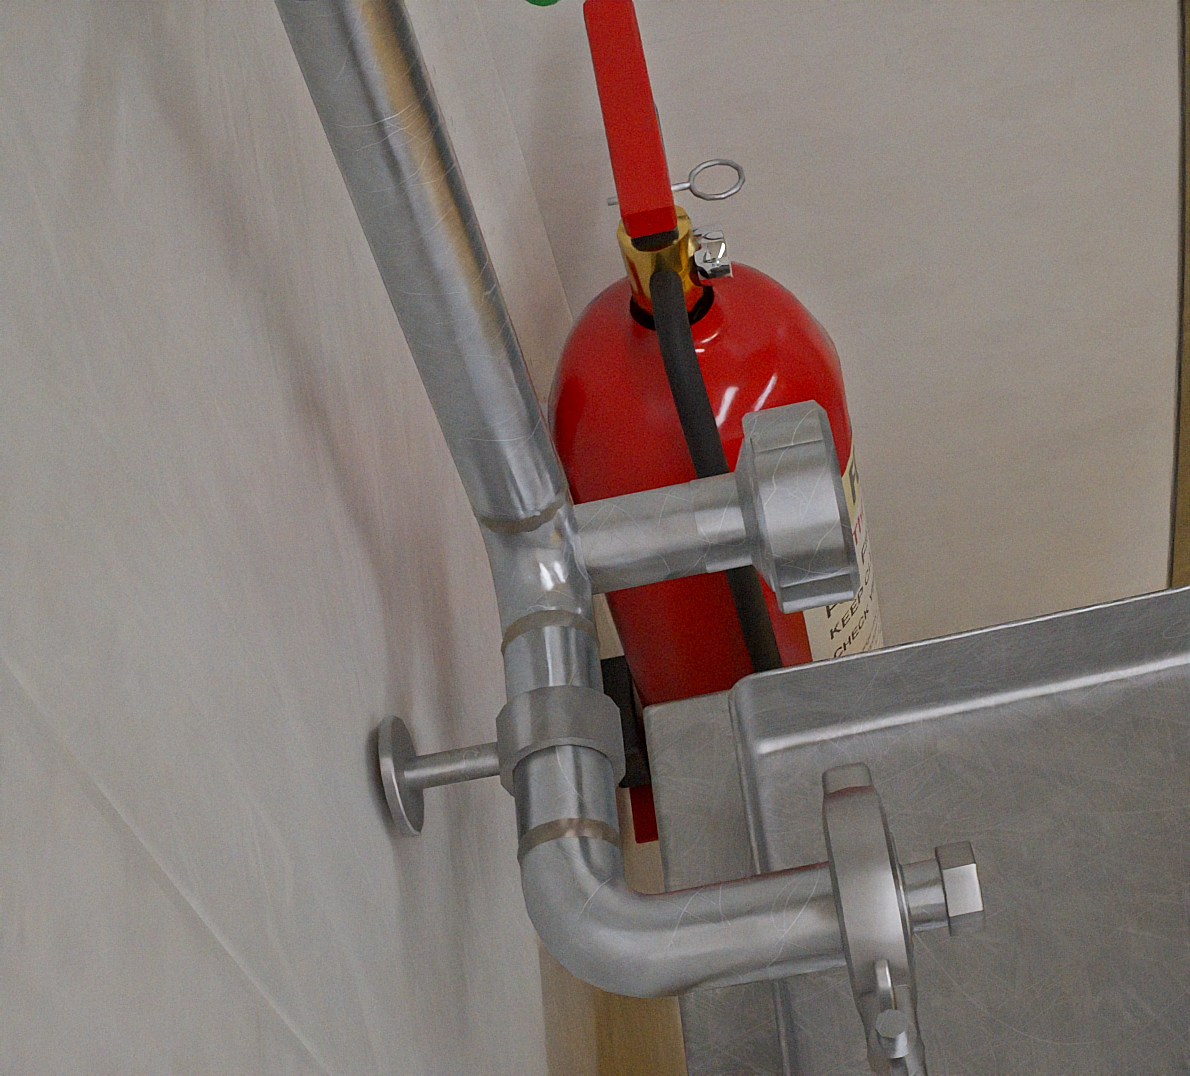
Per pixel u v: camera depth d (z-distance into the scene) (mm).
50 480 360
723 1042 740
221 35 555
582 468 935
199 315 483
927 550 1337
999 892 750
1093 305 1163
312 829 495
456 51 975
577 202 1068
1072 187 1086
